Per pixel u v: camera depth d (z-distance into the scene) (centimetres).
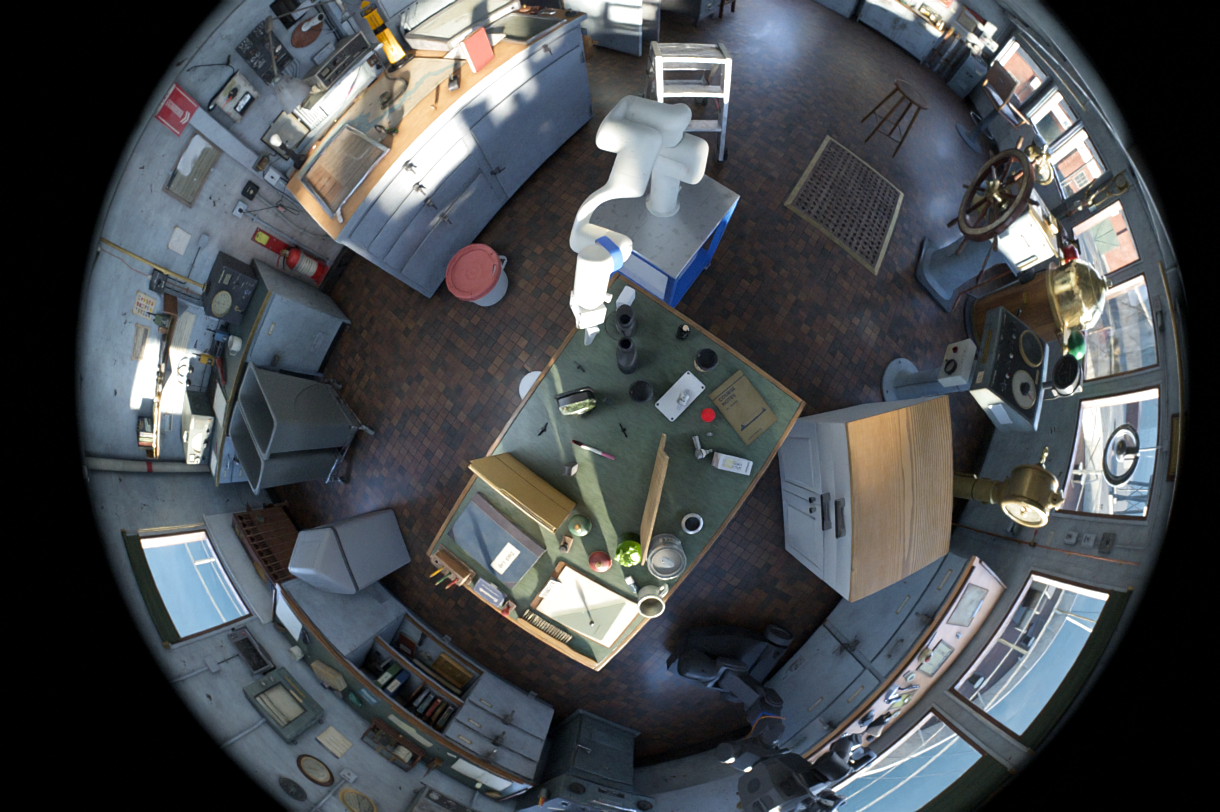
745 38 238.9
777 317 203.5
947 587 104.1
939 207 214.5
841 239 208.4
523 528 108.7
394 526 185.2
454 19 116.1
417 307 207.5
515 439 112.2
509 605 103.8
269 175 99.3
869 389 197.7
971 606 93.3
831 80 231.9
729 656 163.6
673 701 174.3
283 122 89.6
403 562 178.1
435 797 54.4
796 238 209.5
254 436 111.4
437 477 195.0
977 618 91.9
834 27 250.5
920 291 205.1
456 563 105.3
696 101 220.2
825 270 206.8
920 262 204.1
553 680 177.5
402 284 209.8
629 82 228.2
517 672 178.2
